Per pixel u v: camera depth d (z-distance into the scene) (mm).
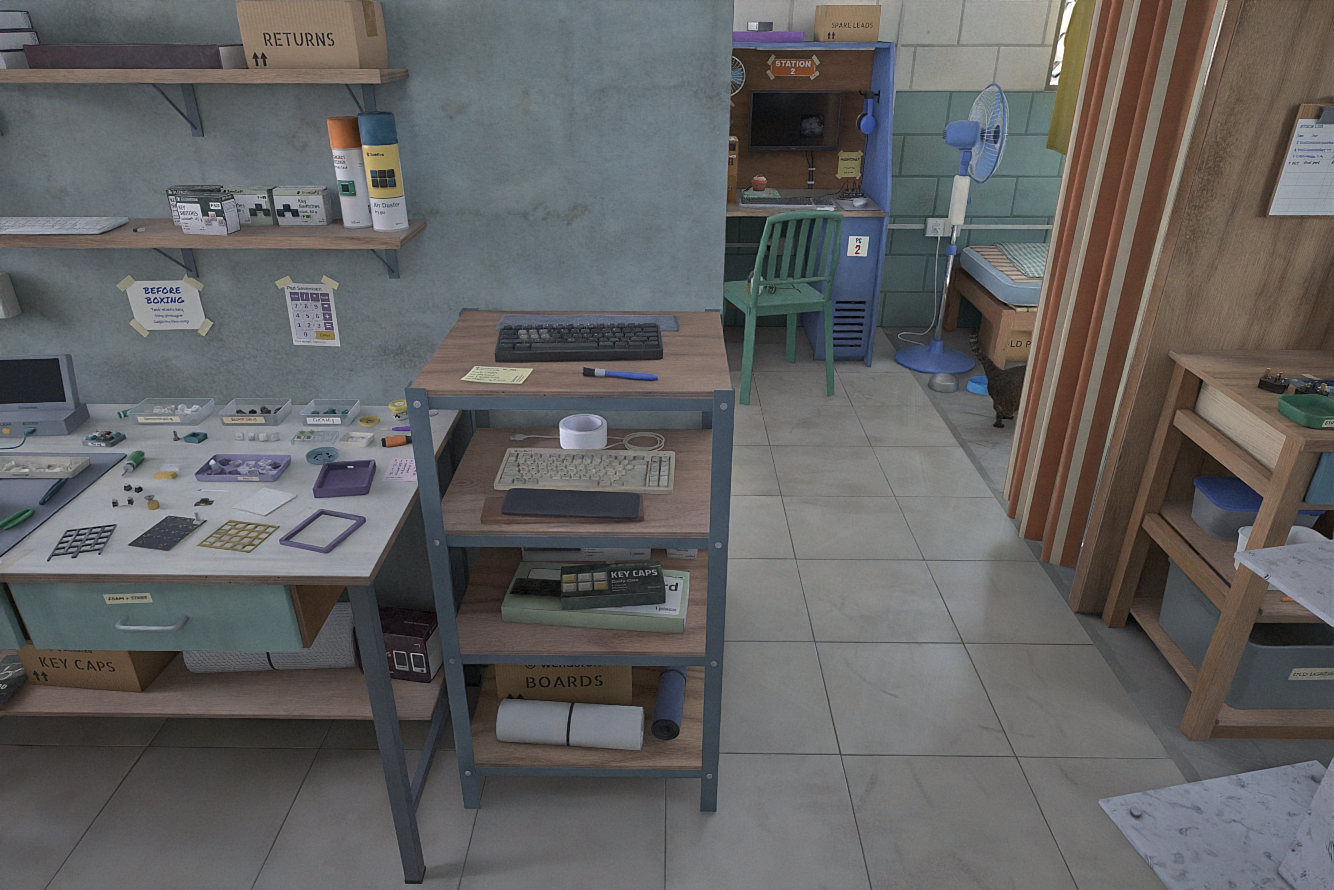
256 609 1367
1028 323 3887
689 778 1922
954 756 1982
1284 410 1725
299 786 1901
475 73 1598
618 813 1837
